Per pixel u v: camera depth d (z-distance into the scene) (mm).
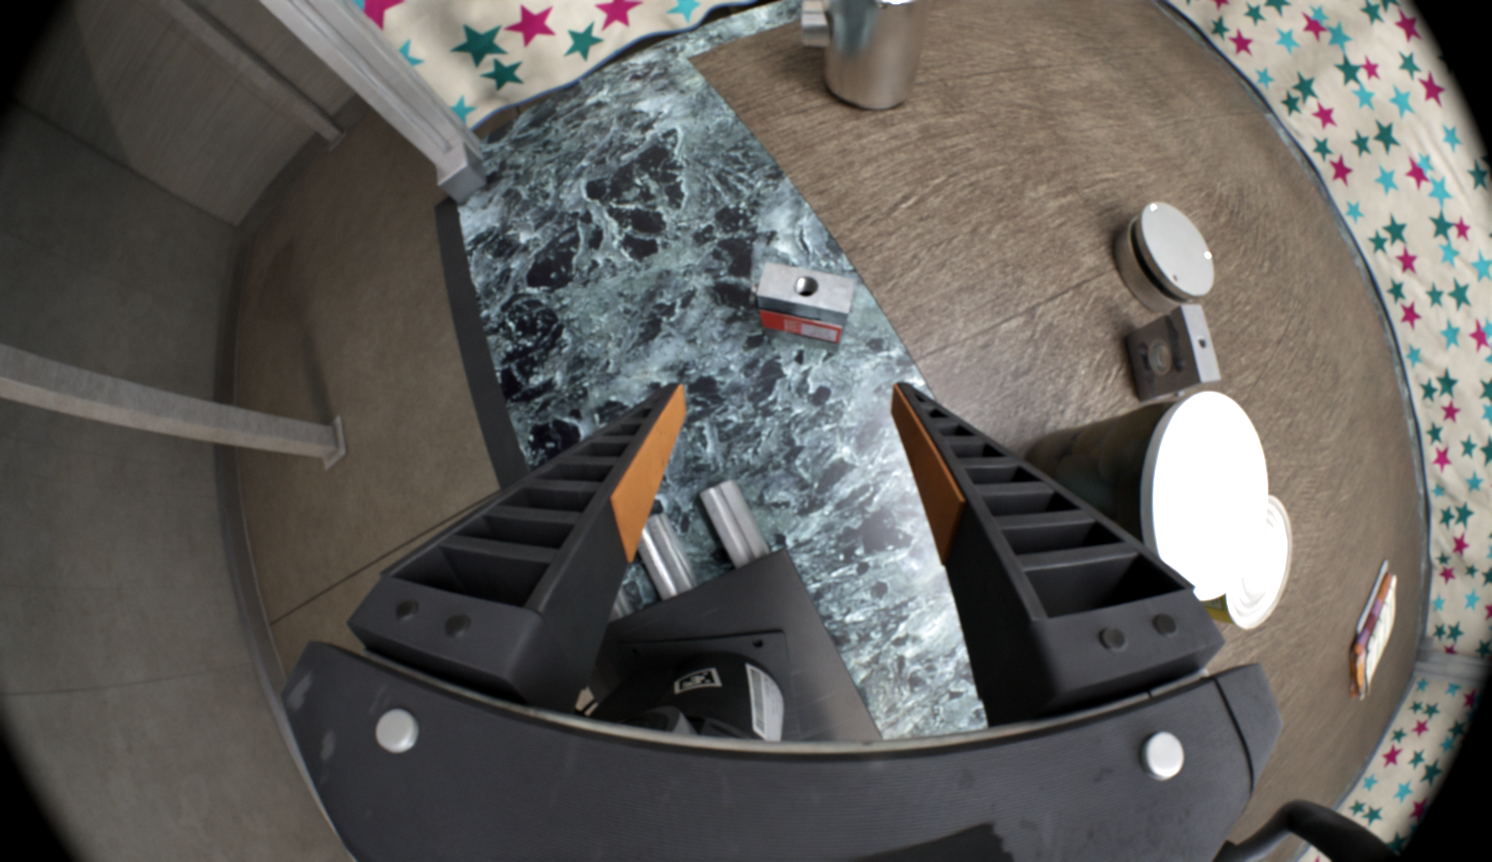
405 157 1637
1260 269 225
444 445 1302
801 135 307
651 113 334
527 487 91
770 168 306
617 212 319
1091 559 58
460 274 338
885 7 199
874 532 256
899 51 235
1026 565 60
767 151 309
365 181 1676
